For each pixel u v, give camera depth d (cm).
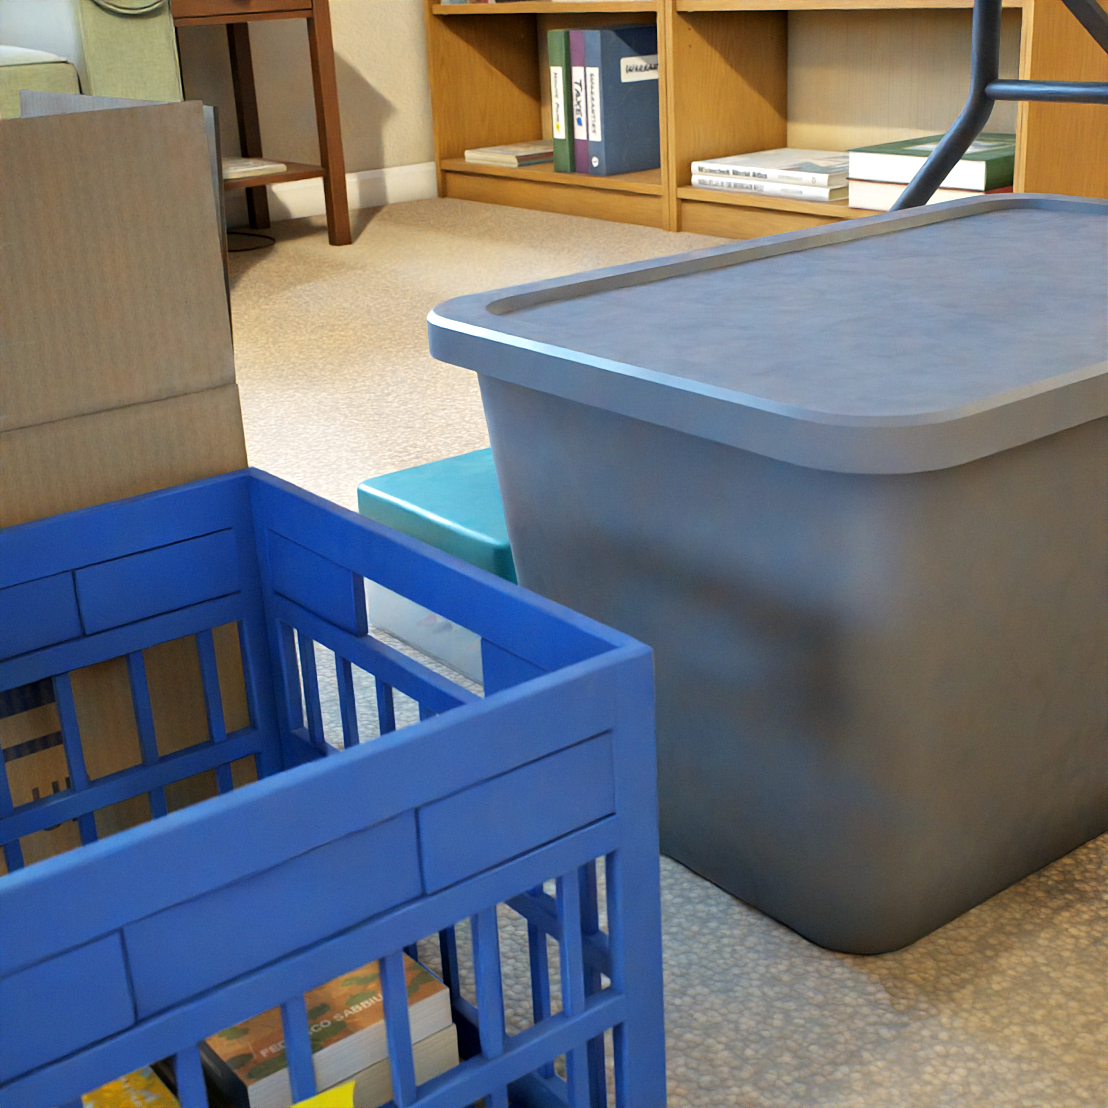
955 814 85.9
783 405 72.6
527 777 57.9
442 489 127.6
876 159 271.3
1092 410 76.5
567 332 88.7
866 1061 79.3
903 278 101.6
